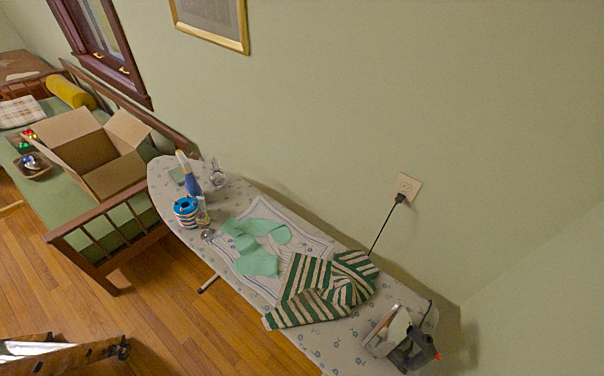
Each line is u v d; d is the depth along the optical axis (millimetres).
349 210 1005
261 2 744
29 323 1459
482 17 472
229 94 1081
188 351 1406
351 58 668
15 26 2868
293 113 908
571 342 394
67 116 1492
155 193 1066
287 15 715
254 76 929
